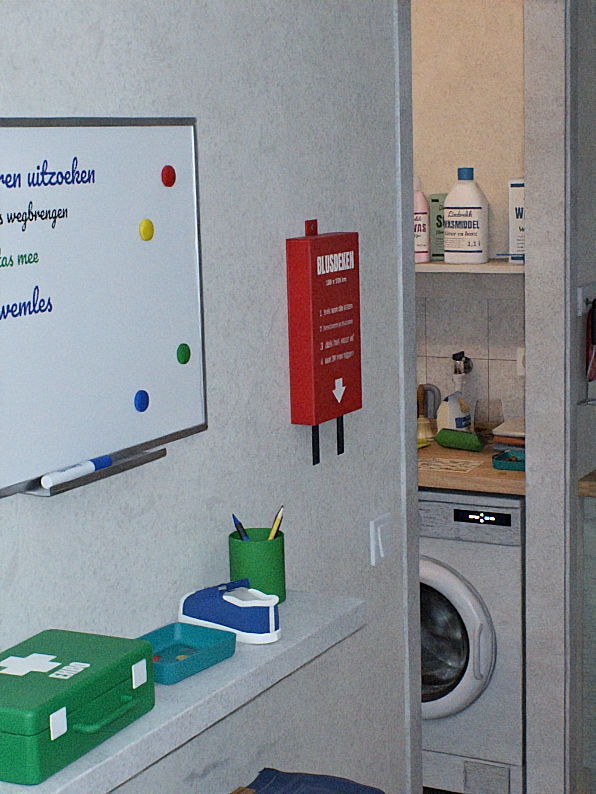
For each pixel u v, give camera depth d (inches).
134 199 81.78
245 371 93.76
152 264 83.61
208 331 89.74
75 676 68.84
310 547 102.58
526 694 154.09
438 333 183.21
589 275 152.08
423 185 181.29
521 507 157.08
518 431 166.38
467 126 177.57
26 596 76.06
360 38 105.03
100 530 81.29
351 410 102.86
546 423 148.55
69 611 79.26
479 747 163.37
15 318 73.58
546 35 142.53
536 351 147.87
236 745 95.26
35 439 75.44
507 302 178.50
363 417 108.65
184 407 87.23
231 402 92.49
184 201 86.08
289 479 99.47
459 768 164.99
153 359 84.20
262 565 89.08
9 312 73.14
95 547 80.97
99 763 67.63
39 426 75.66
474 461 162.36
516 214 168.92
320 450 103.09
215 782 93.25
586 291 149.36
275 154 95.57
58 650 72.46
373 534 110.46
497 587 159.44
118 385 81.40
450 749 165.05
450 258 172.13
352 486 107.69
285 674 82.32
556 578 150.60
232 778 95.05
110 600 82.45
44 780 65.69
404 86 110.66
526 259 146.88
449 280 181.64
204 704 75.09
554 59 142.54
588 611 155.56
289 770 101.65
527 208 146.03
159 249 84.13
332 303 99.57
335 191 102.98
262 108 93.85
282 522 98.95
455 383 180.80
